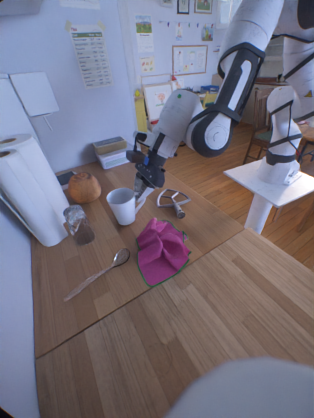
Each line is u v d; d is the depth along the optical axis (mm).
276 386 81
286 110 693
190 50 3338
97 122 913
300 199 2067
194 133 434
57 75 738
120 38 786
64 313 389
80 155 951
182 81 3580
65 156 914
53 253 517
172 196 684
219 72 480
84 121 879
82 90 810
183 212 589
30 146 467
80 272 466
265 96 2294
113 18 739
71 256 506
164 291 416
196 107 485
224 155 3076
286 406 76
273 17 405
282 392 79
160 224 556
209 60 3656
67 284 441
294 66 570
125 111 959
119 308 393
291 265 449
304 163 2729
